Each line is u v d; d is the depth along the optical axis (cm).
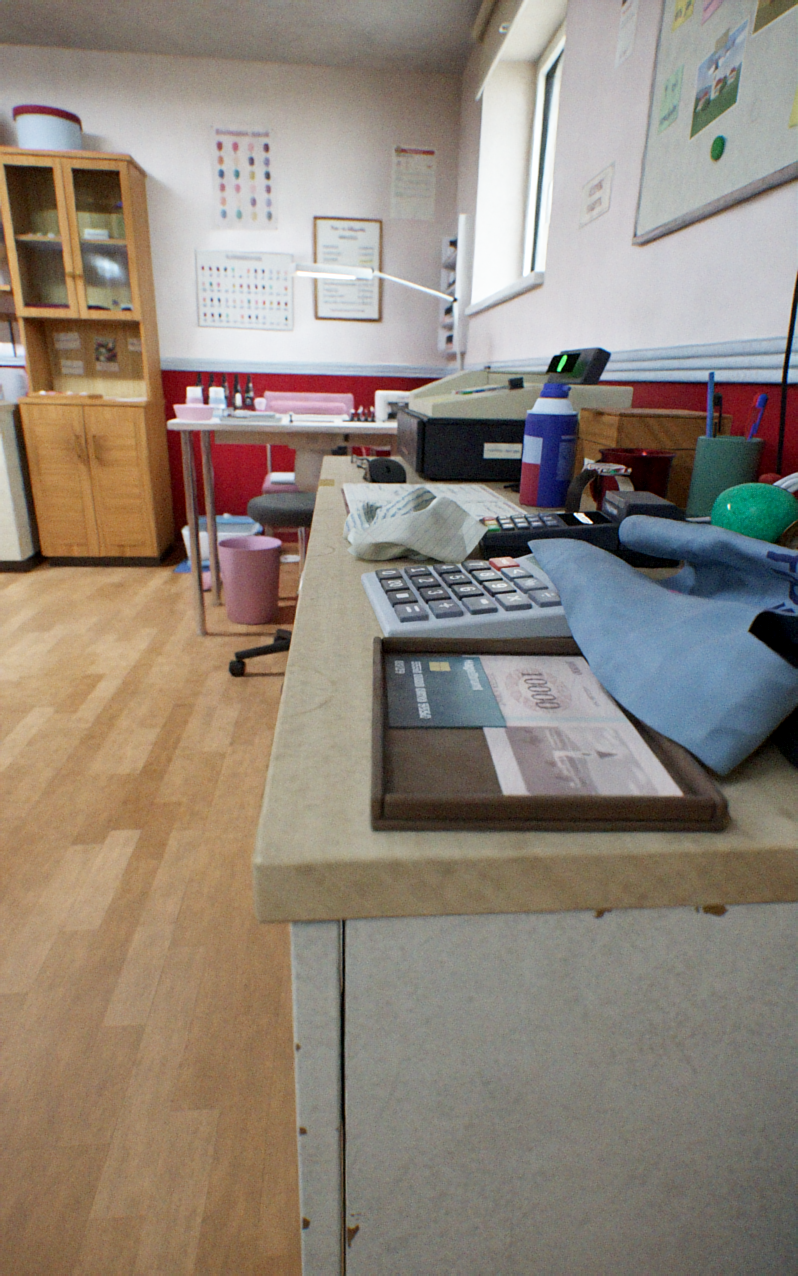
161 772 172.8
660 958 27.2
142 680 223.8
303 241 341.8
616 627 37.3
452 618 44.0
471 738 31.3
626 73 140.2
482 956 26.4
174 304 346.5
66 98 314.7
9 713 200.0
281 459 376.1
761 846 25.6
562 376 121.5
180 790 165.6
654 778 28.5
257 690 219.1
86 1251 78.6
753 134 95.5
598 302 155.7
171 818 155.1
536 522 64.5
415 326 359.1
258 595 272.4
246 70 316.7
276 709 207.0
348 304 352.4
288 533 390.0
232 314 349.6
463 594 47.2
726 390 104.5
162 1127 91.7
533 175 283.5
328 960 26.1
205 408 236.4
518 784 27.8
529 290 211.8
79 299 315.5
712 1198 32.6
